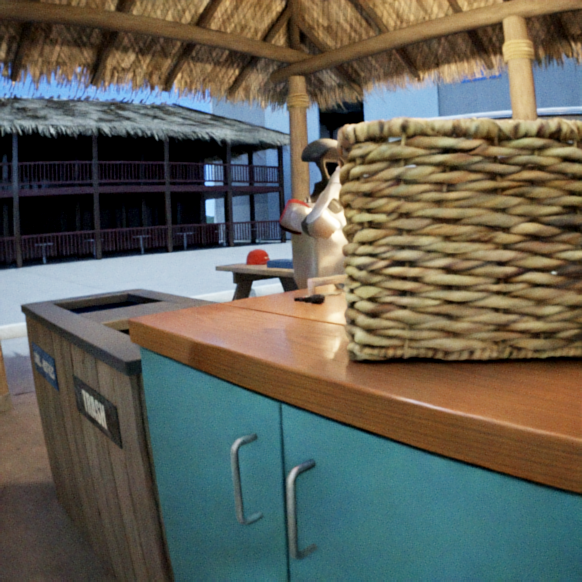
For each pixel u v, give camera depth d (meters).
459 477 0.388
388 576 0.459
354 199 0.516
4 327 4.733
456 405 0.395
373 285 0.521
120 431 0.971
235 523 0.674
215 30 3.624
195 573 0.817
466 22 2.939
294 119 4.291
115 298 1.746
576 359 0.487
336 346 0.613
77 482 1.360
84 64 3.599
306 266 1.419
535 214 0.466
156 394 0.808
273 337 0.674
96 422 1.073
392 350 0.523
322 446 0.513
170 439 0.793
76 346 1.119
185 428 0.745
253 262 3.808
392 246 0.510
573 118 4.262
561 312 0.473
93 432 1.125
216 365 0.642
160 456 0.837
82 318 1.290
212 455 0.693
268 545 0.618
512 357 0.492
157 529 0.931
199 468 0.730
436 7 3.368
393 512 0.447
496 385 0.434
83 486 1.310
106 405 0.995
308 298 0.924
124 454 0.979
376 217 0.505
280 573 0.607
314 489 0.532
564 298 0.468
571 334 0.469
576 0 2.333
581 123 0.439
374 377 0.485
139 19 3.135
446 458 0.399
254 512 0.631
